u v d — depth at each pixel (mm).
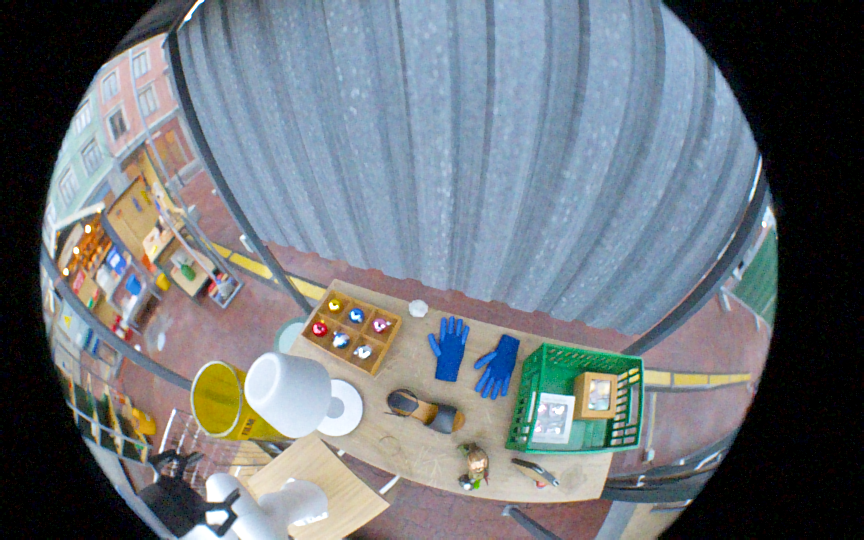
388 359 719
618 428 383
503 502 805
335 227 727
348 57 298
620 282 452
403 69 306
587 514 508
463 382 648
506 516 722
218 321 1823
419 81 311
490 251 560
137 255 1852
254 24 222
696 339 1015
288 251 2377
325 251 872
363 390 655
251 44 271
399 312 831
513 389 610
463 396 619
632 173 264
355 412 594
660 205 263
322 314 799
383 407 617
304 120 442
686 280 298
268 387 331
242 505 188
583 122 250
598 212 365
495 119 320
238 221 910
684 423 557
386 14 221
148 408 1010
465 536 662
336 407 605
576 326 1532
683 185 197
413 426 573
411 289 1928
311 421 349
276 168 624
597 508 507
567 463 406
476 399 608
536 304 641
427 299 1853
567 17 125
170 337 1675
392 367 701
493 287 661
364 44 271
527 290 612
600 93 196
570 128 278
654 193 250
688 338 1079
